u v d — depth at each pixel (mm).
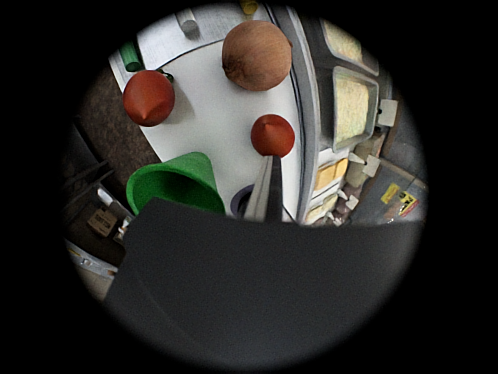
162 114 59
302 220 296
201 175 61
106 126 336
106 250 442
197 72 68
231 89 92
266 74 50
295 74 83
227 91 93
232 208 218
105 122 311
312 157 153
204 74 72
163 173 84
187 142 121
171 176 105
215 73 74
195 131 115
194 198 123
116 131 419
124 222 634
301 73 72
